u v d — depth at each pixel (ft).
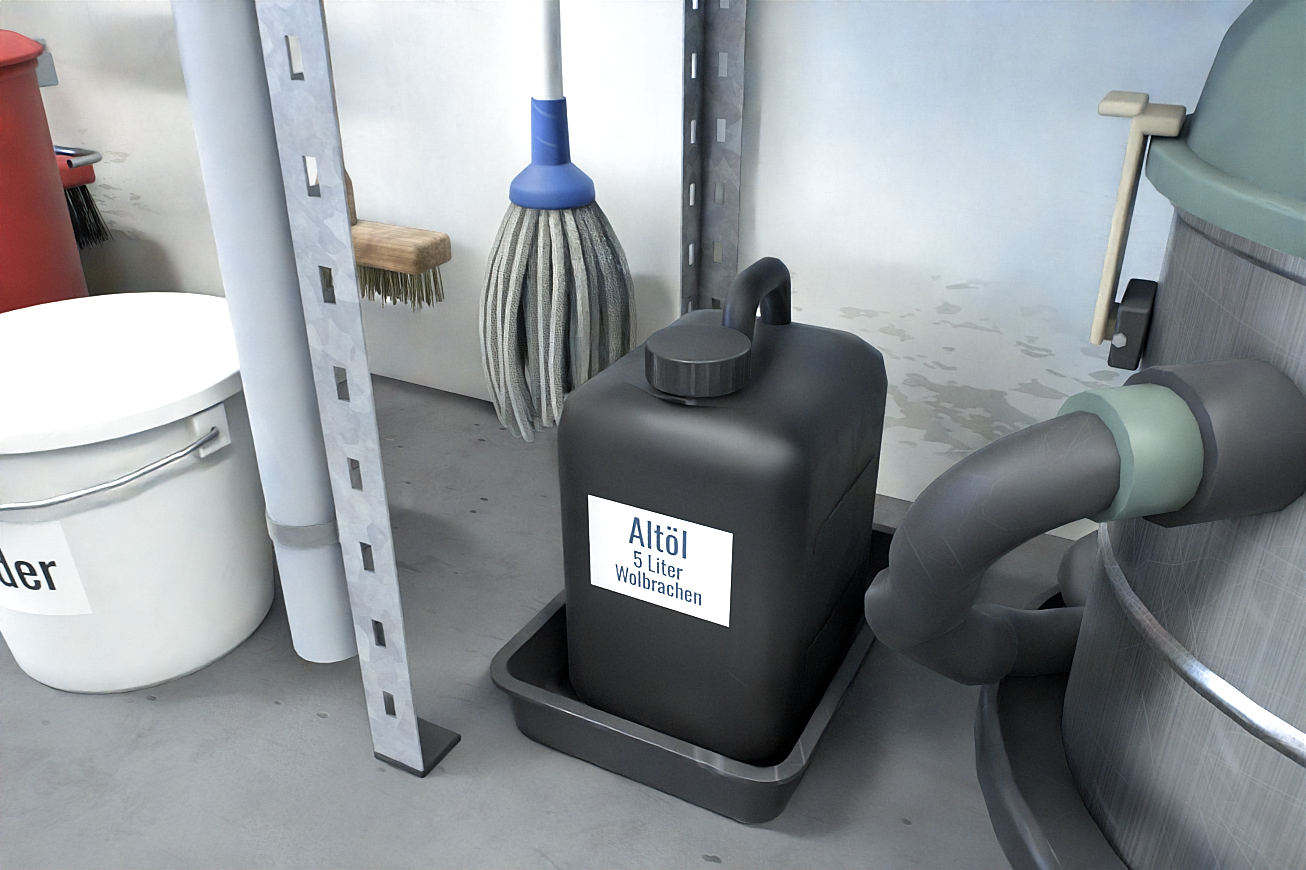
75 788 1.967
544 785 1.978
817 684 2.111
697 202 2.806
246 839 1.860
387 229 3.123
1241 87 1.115
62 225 2.668
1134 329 1.368
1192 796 1.265
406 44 3.124
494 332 2.818
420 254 2.990
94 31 3.739
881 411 2.107
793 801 1.942
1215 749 1.220
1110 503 1.040
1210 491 1.018
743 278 1.960
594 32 2.820
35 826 1.883
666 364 1.769
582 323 2.741
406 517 2.862
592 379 1.910
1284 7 1.088
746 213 2.823
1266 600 1.120
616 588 1.950
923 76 2.466
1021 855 1.418
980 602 2.505
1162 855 1.329
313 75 1.427
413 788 1.971
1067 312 2.527
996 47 2.366
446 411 3.474
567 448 1.879
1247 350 1.102
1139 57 2.240
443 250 3.078
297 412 1.766
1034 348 2.600
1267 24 1.101
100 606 2.077
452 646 2.356
